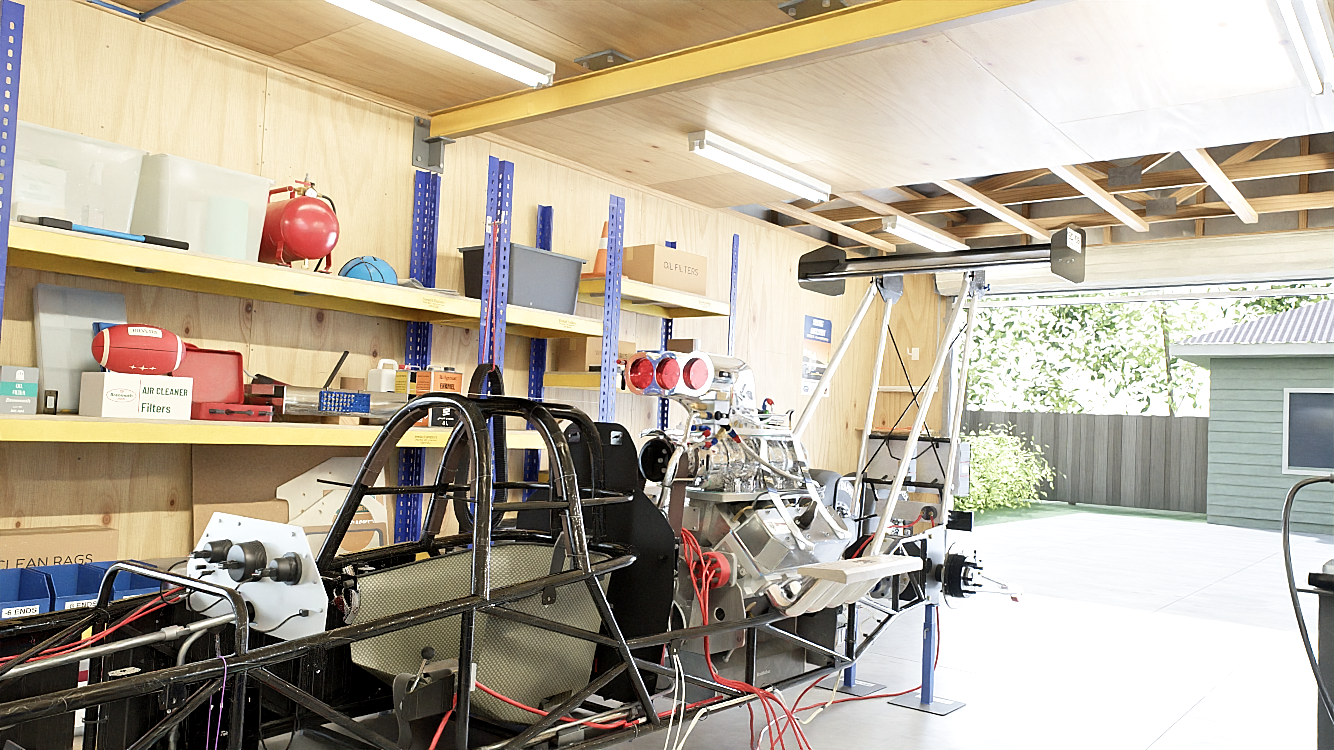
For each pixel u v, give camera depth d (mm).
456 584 2858
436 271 4768
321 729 2474
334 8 3565
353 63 4115
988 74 3904
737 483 3242
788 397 7294
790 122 4617
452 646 2829
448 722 2693
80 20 3541
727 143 4932
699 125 4726
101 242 3088
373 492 2626
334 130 4332
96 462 3592
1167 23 3371
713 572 3001
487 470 2311
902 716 4153
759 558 3099
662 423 6069
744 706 4186
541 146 5218
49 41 3465
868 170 5388
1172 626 6596
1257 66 3712
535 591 2316
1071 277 4504
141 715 2247
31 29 3422
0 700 2024
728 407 3167
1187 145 4702
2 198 2877
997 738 3914
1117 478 18901
